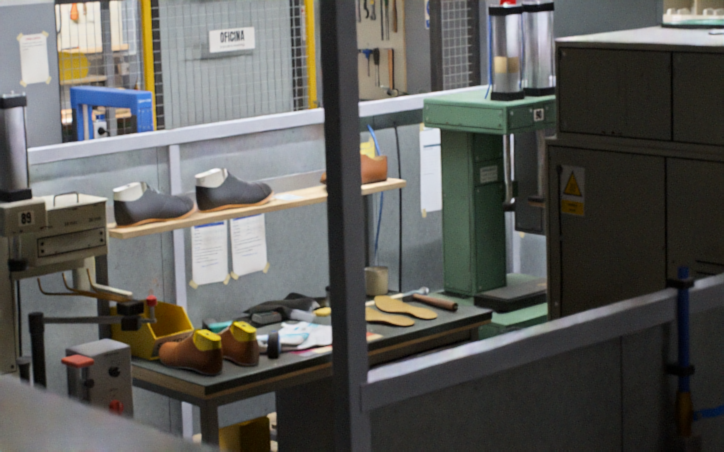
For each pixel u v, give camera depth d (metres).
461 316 5.612
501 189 6.329
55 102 8.465
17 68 8.307
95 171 5.503
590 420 2.888
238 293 5.936
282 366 5.092
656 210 3.622
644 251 3.660
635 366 2.957
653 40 3.627
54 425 1.116
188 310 5.798
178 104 9.095
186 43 9.096
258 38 9.417
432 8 10.251
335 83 2.432
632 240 3.682
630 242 3.687
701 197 3.528
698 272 3.556
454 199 6.301
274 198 5.657
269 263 6.017
